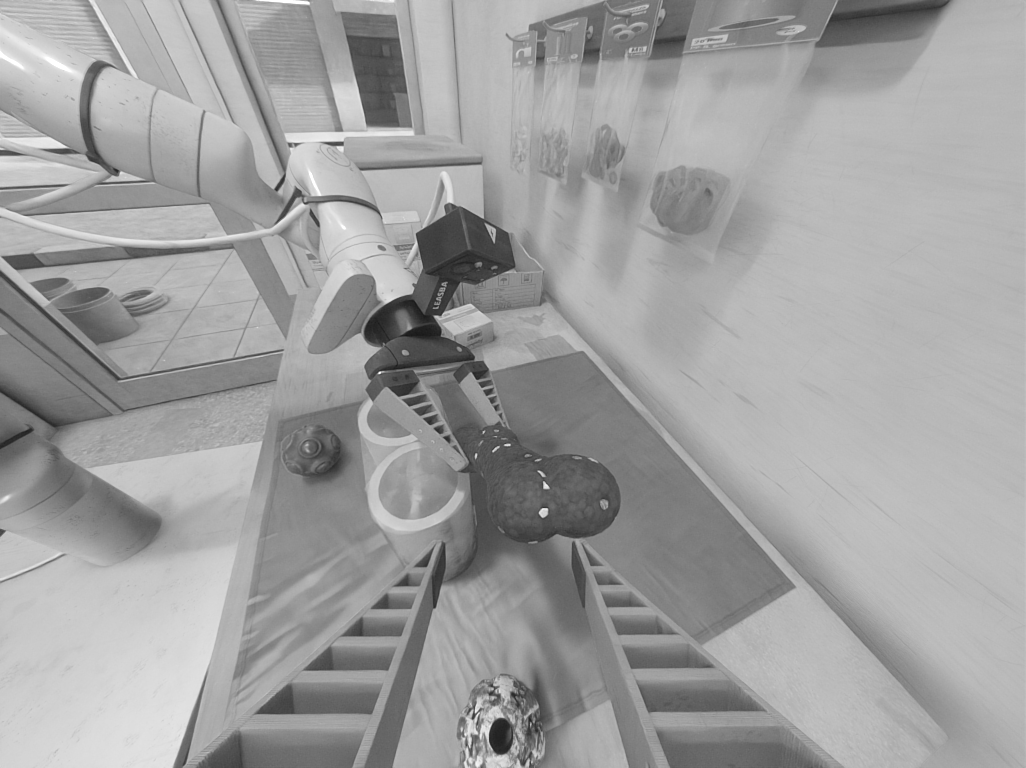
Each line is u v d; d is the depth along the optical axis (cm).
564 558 37.5
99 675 42.0
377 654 8.3
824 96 27.5
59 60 21.1
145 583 49.8
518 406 55.3
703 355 44.8
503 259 25.1
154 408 155.8
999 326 21.9
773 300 34.8
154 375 148.7
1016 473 22.6
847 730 27.8
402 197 87.4
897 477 28.6
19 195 100.4
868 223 26.7
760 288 35.8
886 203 25.5
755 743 6.5
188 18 89.5
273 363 164.6
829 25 26.3
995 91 20.2
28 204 24.9
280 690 7.2
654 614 9.2
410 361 25.4
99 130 22.4
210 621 46.4
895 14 23.1
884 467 29.3
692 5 34.2
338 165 30.3
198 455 66.9
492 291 74.6
